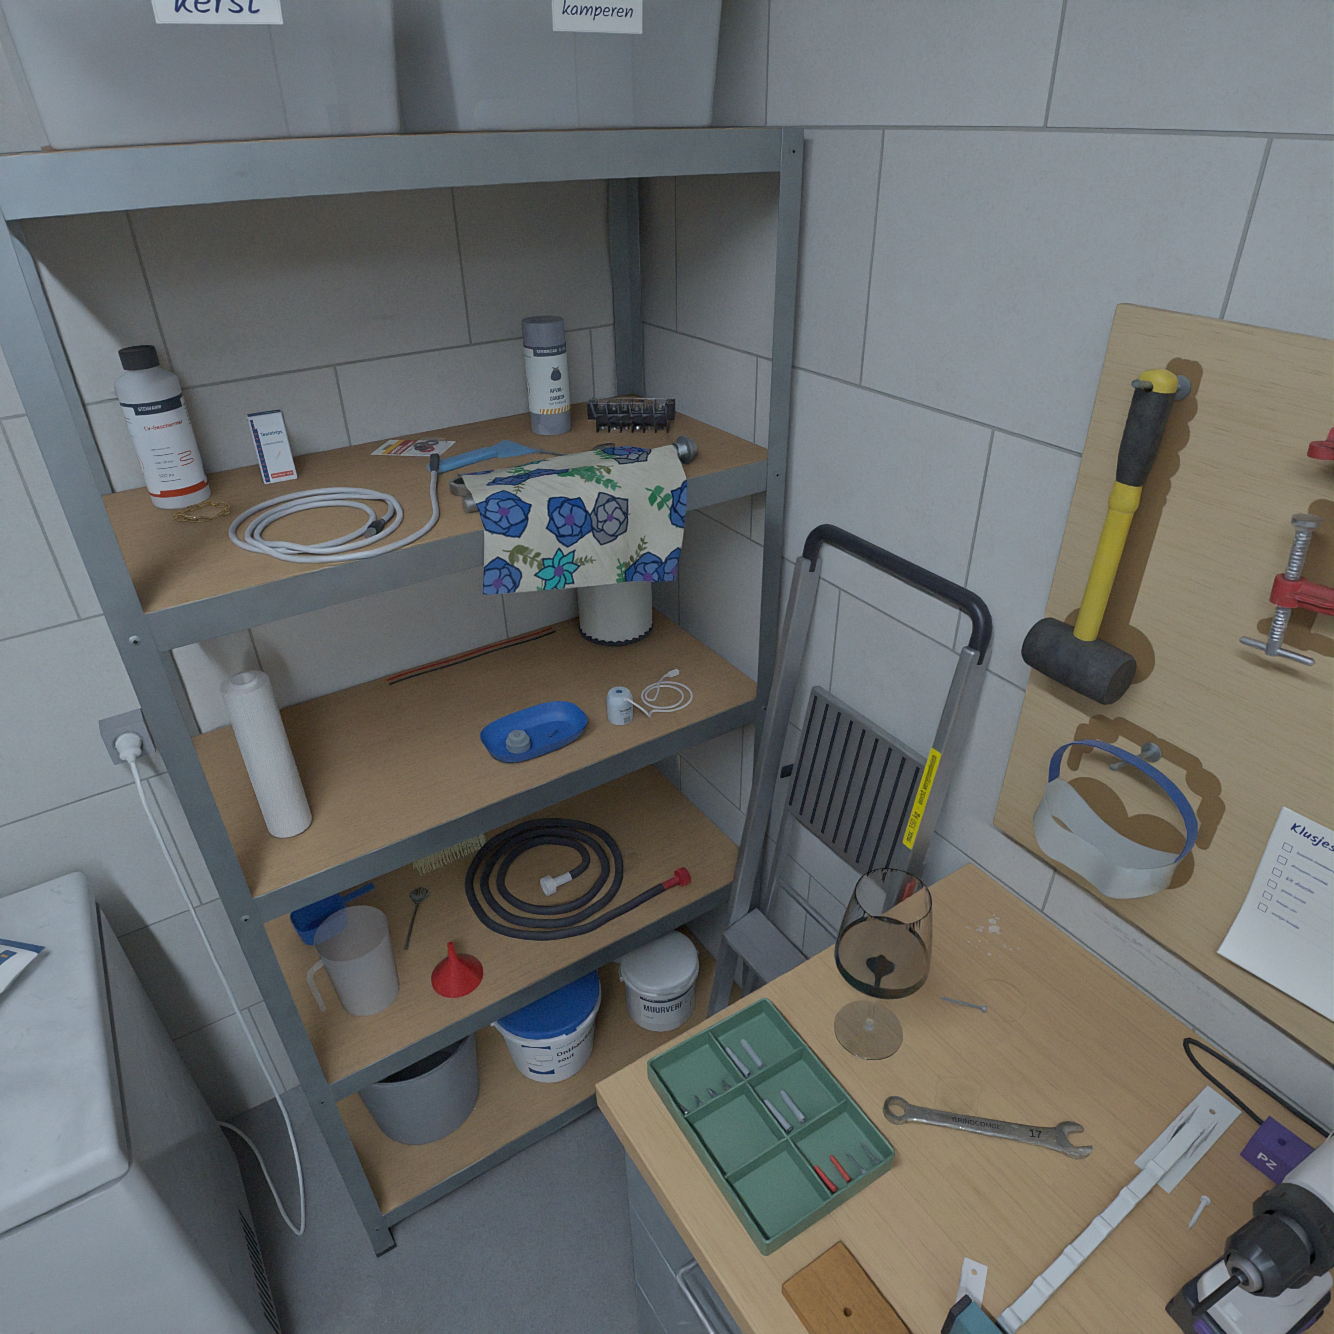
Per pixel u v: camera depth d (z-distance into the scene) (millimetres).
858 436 1178
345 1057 1381
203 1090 1768
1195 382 751
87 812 1385
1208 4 680
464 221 1307
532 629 1715
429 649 1607
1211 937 904
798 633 1363
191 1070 1729
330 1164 1762
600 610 1574
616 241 1439
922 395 1064
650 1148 895
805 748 1435
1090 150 801
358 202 1216
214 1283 1155
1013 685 1083
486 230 1330
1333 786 754
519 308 1415
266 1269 1589
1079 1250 787
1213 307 755
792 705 1510
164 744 959
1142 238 787
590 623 1606
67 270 1066
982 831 1208
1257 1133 855
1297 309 700
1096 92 779
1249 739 807
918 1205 841
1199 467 771
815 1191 853
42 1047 1047
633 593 1565
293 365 1265
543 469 1208
